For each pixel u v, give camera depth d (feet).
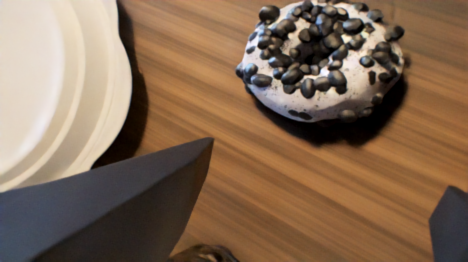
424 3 0.687
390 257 0.680
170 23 0.870
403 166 0.682
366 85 0.620
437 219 0.247
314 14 0.652
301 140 0.749
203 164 0.240
